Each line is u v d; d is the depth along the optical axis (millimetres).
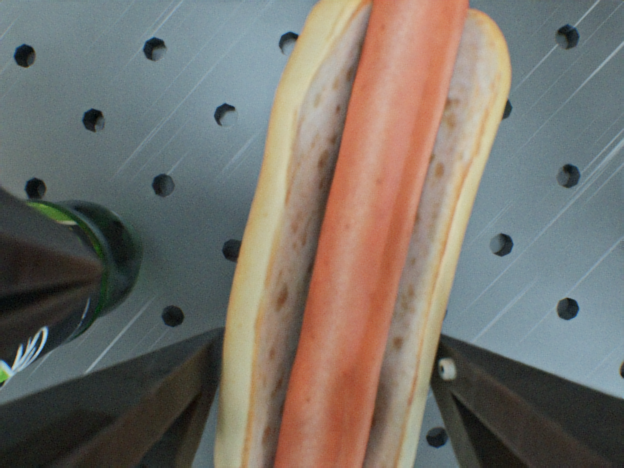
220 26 253
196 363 100
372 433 111
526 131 253
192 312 268
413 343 106
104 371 85
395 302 112
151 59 265
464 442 99
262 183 102
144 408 75
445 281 105
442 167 104
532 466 73
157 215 263
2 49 258
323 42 92
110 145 261
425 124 93
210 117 258
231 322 105
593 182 255
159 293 267
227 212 262
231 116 269
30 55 269
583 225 257
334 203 100
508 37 249
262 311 101
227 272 265
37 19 256
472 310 263
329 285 99
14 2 255
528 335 263
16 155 263
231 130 258
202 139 259
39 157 262
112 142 260
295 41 264
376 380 103
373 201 94
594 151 253
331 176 113
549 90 251
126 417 69
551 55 249
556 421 68
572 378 265
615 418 69
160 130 259
